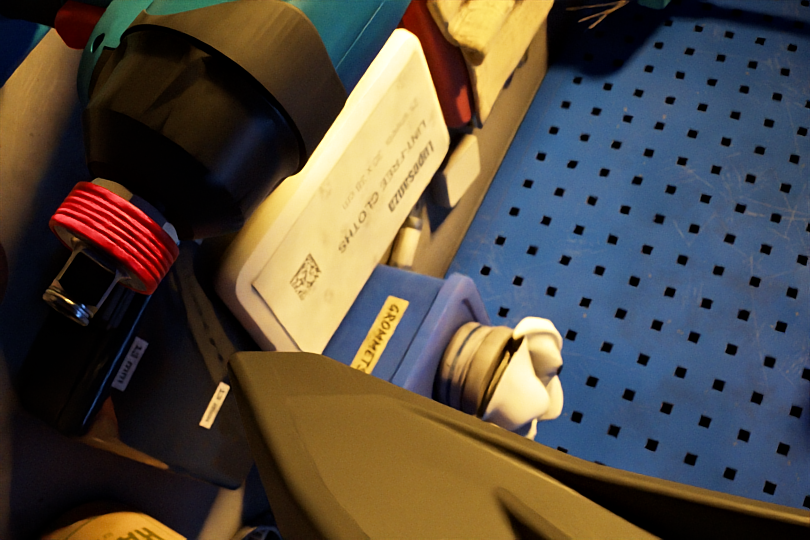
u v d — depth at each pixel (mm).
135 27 193
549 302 816
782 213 778
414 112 556
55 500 478
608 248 822
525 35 709
